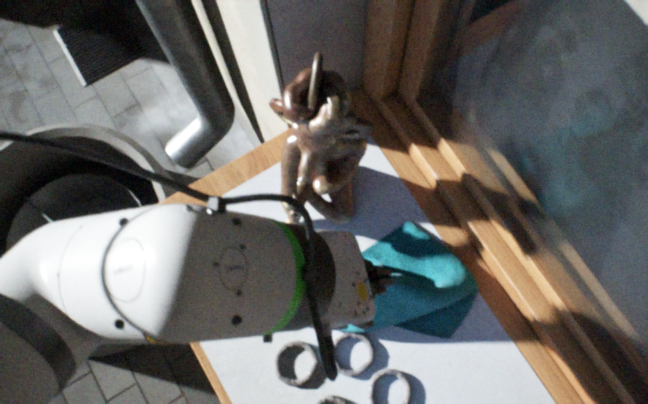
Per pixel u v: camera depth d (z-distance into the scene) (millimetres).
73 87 1998
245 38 846
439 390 770
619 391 708
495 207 757
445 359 781
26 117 1970
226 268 406
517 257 771
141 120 1958
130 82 1999
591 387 730
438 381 773
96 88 1995
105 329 425
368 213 840
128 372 1730
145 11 996
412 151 844
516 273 772
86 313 423
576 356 741
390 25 667
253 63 909
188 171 1904
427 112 796
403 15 660
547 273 731
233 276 412
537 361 778
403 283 722
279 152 870
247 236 439
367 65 817
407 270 805
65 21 2072
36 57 2034
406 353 784
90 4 2090
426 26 644
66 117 1967
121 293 397
